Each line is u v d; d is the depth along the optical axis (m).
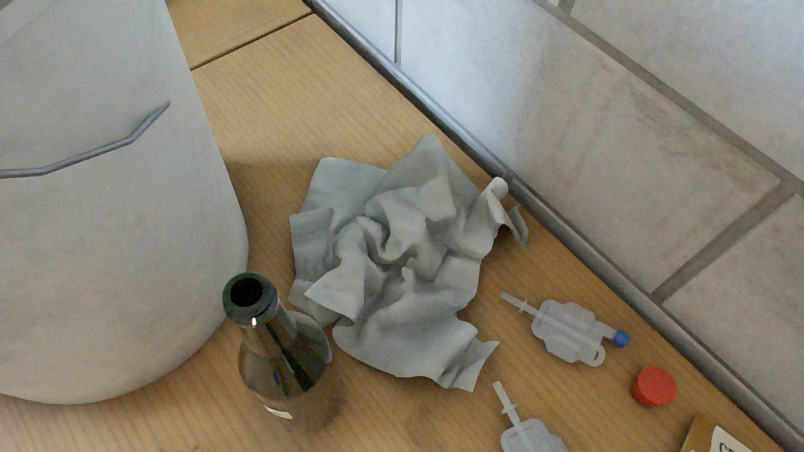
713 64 0.370
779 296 0.434
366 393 0.510
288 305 0.553
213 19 0.774
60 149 0.262
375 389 0.512
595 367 0.530
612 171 0.508
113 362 0.430
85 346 0.387
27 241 0.279
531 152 0.593
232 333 0.535
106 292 0.356
